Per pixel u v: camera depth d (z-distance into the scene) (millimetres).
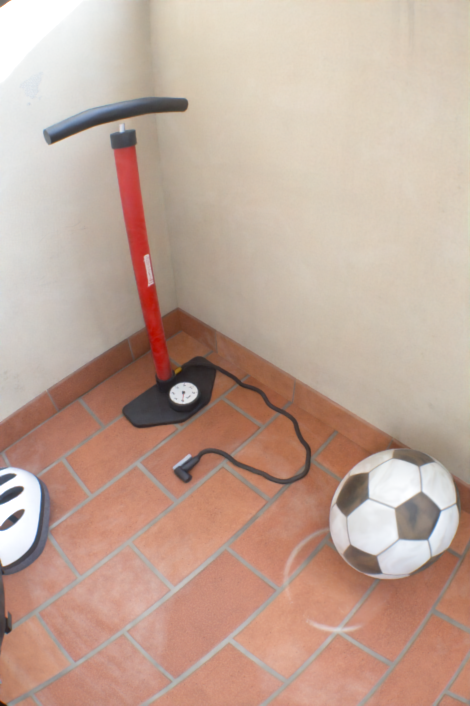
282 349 780
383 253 496
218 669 427
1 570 264
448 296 453
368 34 308
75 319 764
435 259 440
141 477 706
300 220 570
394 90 341
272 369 830
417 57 291
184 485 694
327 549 587
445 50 261
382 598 505
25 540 528
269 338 791
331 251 562
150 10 473
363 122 399
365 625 471
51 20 365
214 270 801
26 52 378
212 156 618
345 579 541
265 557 583
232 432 788
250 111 506
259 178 578
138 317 907
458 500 454
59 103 489
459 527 583
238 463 720
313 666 425
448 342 489
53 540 590
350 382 685
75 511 642
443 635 427
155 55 546
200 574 560
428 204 405
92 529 615
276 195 575
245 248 696
